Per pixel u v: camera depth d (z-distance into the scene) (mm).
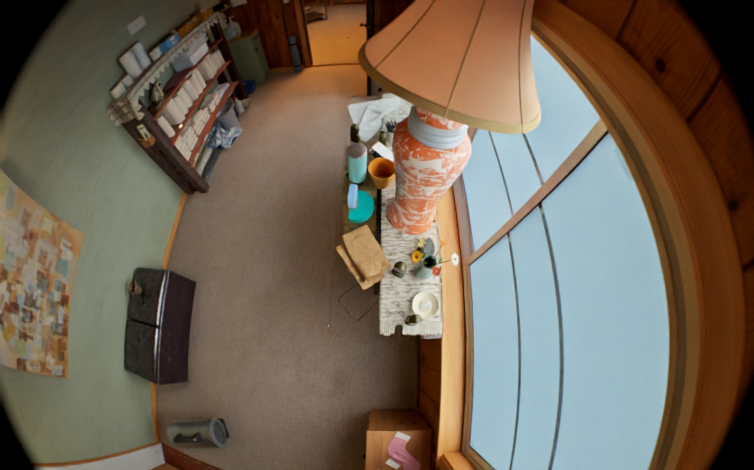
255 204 2155
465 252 1216
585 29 174
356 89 2715
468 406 966
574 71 281
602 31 144
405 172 806
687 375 88
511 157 787
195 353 1700
